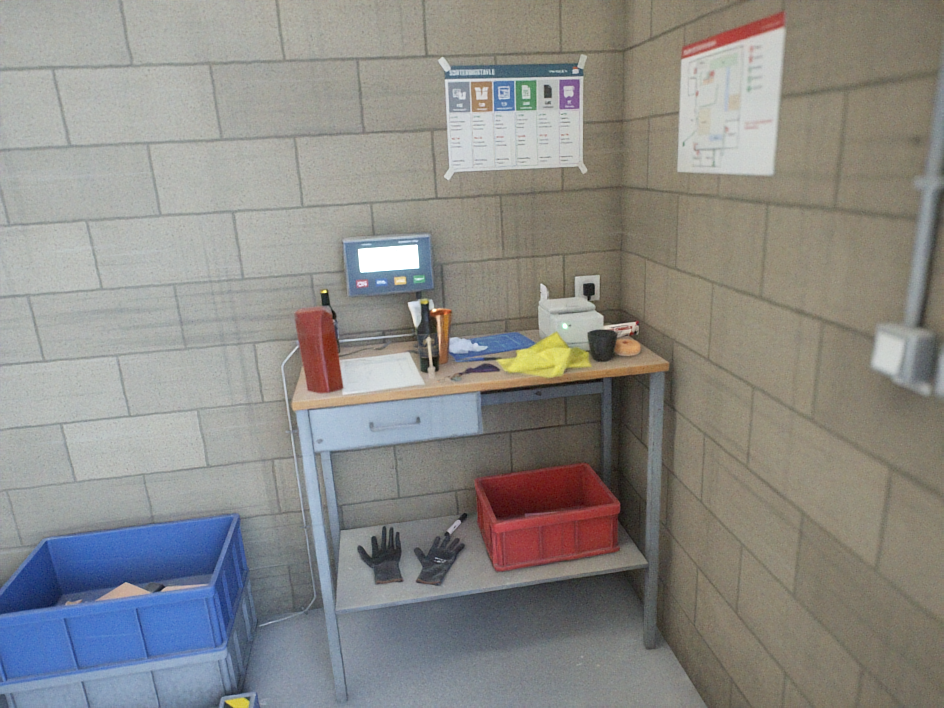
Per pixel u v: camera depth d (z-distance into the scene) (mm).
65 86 1756
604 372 1749
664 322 1873
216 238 1926
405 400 1682
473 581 1930
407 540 2154
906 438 1035
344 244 1882
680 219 1716
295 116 1870
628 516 2322
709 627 1779
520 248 2088
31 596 1947
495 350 1954
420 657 2078
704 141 1554
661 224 1831
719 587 1700
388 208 1985
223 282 1964
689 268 1693
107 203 1852
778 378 1356
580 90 1981
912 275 964
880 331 1012
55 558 2084
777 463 1389
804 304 1251
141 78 1780
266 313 2011
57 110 1768
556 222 2084
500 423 2247
